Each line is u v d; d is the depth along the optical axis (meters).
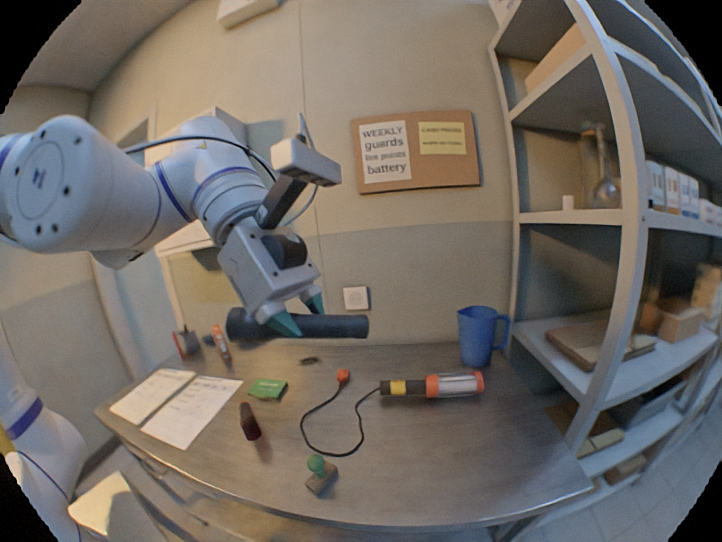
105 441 0.825
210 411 0.496
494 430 0.379
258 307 0.213
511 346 0.744
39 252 0.056
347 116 0.624
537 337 0.592
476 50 0.494
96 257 0.166
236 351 0.845
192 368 0.712
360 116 0.620
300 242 0.240
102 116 0.701
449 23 0.472
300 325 0.232
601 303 0.652
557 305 0.686
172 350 1.704
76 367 0.783
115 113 0.690
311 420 0.480
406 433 0.420
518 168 0.585
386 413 0.485
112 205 0.102
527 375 0.776
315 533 0.548
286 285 0.214
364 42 0.538
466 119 0.565
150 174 0.171
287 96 0.623
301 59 0.577
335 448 0.398
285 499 0.284
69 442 0.161
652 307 0.412
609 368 0.269
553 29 0.280
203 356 0.806
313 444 0.410
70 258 0.815
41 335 0.552
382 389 0.521
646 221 0.198
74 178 0.062
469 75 0.529
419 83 0.564
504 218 0.644
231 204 0.207
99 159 0.075
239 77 0.612
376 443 0.403
